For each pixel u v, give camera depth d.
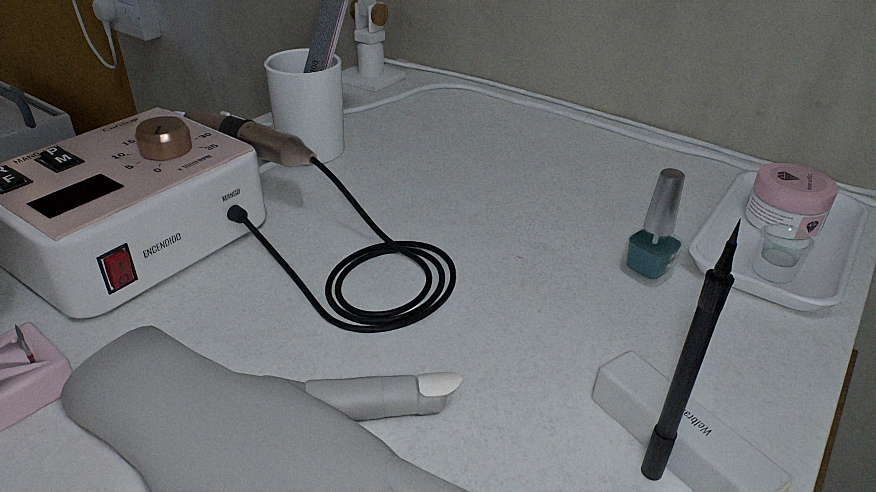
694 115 0.594
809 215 0.449
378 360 0.363
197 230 0.416
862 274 0.440
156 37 1.040
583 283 0.425
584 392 0.347
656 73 0.598
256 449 0.276
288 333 0.379
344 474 0.273
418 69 0.741
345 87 0.692
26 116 1.172
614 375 0.324
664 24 0.573
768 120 0.559
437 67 0.745
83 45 1.214
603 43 0.614
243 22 0.911
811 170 0.473
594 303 0.408
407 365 0.360
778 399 0.347
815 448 0.321
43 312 0.389
